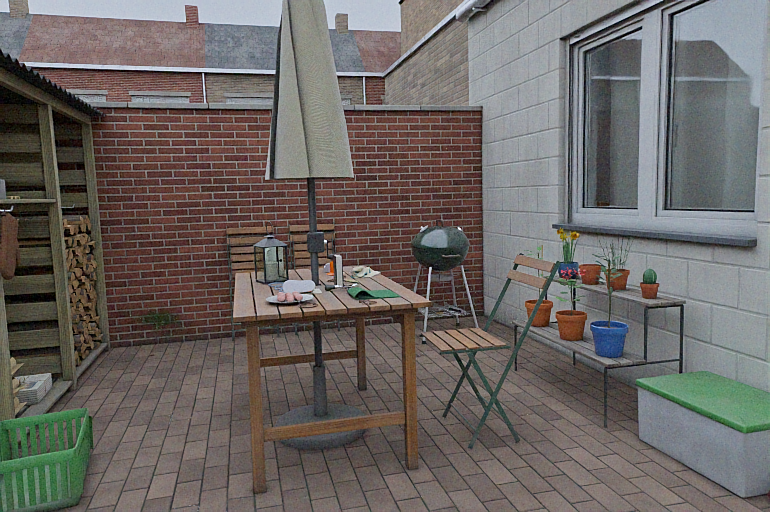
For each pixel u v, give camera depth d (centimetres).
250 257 480.7
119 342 467.8
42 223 351.8
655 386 257.3
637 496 220.5
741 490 223.8
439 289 530.3
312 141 258.4
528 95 439.3
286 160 258.5
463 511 212.6
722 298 273.0
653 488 226.1
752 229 265.4
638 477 235.2
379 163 505.2
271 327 483.9
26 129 429.8
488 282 529.2
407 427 242.9
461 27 559.4
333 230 499.0
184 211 469.9
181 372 394.1
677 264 299.3
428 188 518.3
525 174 450.1
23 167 346.6
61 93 348.3
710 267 278.8
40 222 351.5
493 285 518.9
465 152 523.5
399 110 503.1
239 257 478.6
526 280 278.0
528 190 446.8
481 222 533.9
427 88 666.5
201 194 471.8
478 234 534.4
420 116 510.1
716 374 271.7
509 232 482.2
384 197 509.2
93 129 448.4
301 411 297.4
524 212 454.9
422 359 405.7
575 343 316.0
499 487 229.1
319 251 278.5
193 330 480.7
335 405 306.2
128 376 389.7
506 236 488.0
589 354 293.7
